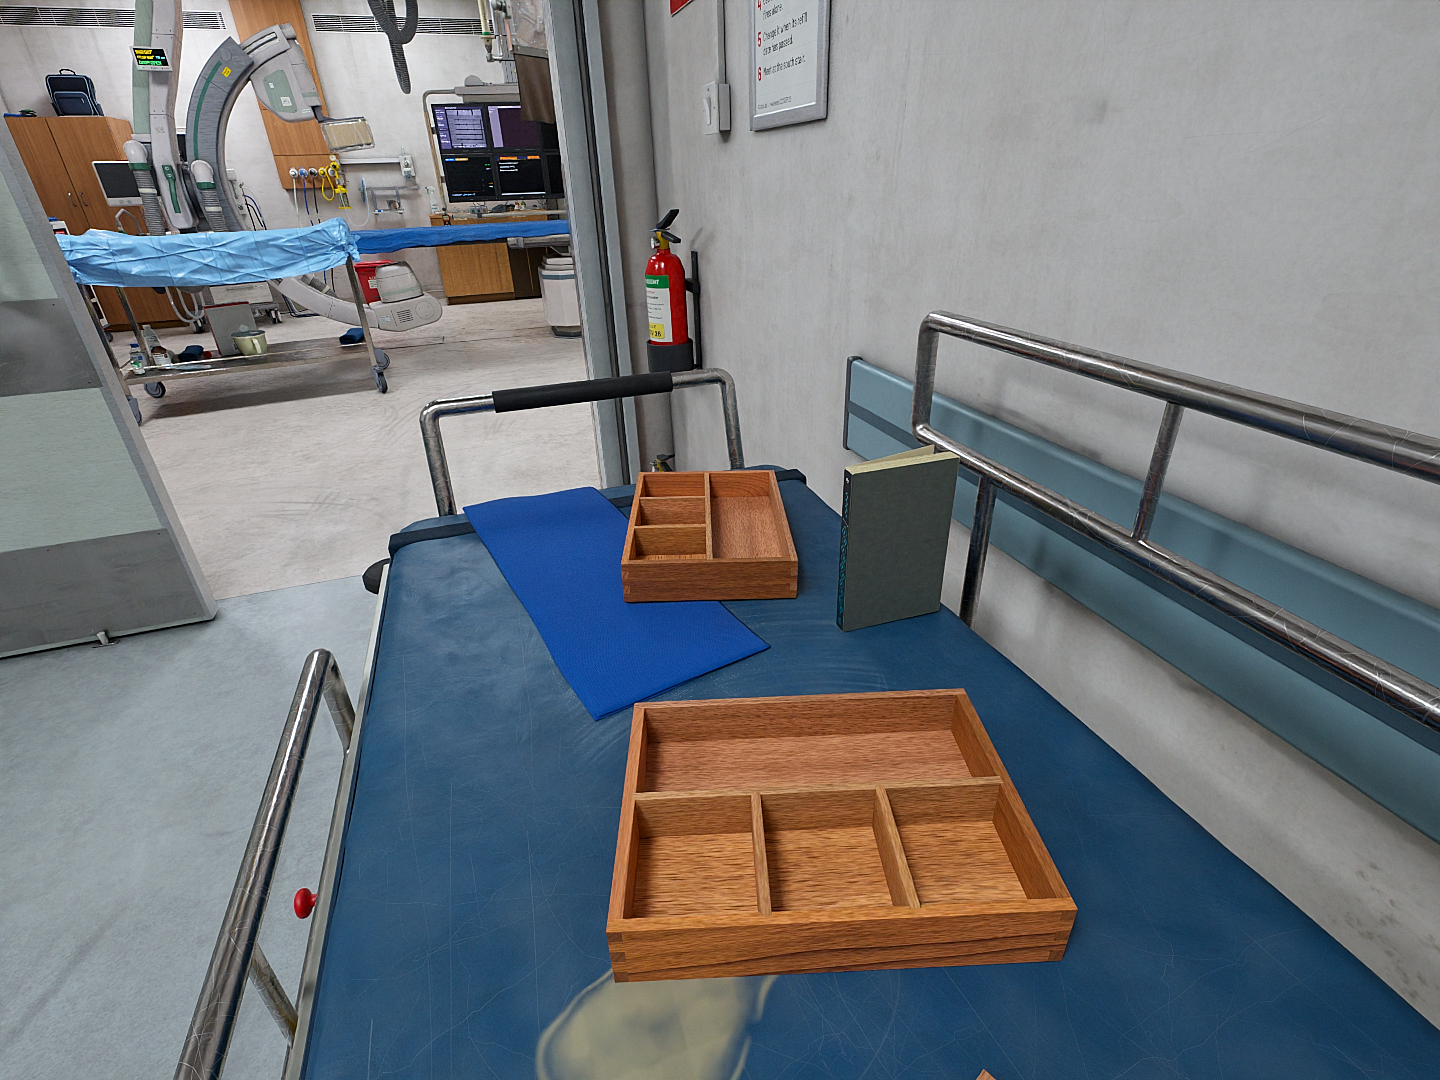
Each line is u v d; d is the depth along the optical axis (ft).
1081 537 2.344
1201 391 1.550
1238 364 1.825
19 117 19.469
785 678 2.021
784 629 2.238
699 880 1.411
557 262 18.378
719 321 5.740
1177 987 1.234
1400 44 1.408
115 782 5.167
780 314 4.550
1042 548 2.533
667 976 1.264
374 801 1.679
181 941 4.052
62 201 20.450
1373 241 1.507
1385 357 1.523
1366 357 1.556
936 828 1.504
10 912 4.251
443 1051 1.179
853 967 1.269
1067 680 2.633
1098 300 2.201
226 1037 1.246
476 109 19.395
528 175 20.345
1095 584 2.325
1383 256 1.495
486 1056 1.170
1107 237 2.130
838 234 3.661
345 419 13.099
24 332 5.592
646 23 6.193
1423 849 1.620
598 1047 1.176
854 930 1.219
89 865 4.532
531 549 2.756
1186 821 1.553
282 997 1.527
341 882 1.505
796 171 3.984
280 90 15.228
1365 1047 1.142
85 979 3.873
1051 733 1.793
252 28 21.202
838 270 3.728
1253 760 1.981
